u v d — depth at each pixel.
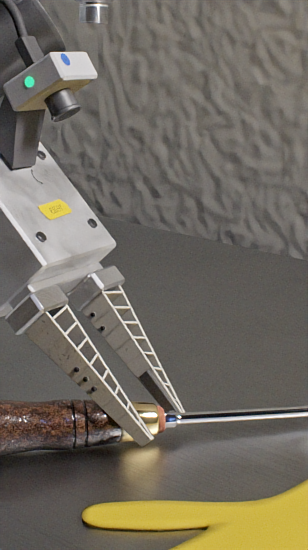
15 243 0.577
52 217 0.603
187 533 0.503
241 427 0.612
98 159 1.134
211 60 1.004
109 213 1.136
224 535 0.495
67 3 1.128
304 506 0.518
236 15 0.975
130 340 0.614
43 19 0.623
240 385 0.670
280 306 0.809
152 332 0.766
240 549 0.483
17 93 0.590
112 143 1.116
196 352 0.726
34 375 0.697
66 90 0.594
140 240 1.001
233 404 0.643
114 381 0.578
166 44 1.041
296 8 0.928
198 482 0.551
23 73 0.587
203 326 0.774
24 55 0.593
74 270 0.616
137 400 0.654
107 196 1.134
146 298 0.839
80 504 0.534
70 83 0.590
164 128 1.061
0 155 0.610
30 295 0.569
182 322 0.784
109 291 0.625
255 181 0.991
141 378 0.611
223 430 0.609
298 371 0.687
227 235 1.026
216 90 1.006
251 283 0.866
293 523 0.503
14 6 0.599
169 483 0.551
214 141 1.018
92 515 0.518
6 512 0.528
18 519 0.522
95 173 1.141
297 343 0.735
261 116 0.974
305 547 0.482
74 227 0.613
